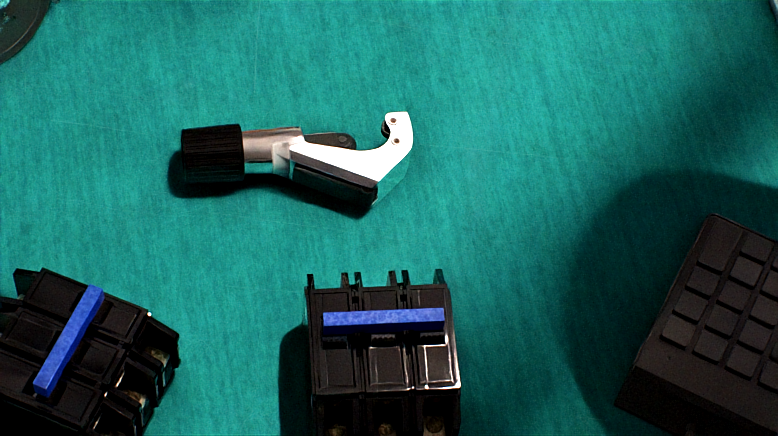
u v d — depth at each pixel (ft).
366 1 3.710
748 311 3.349
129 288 3.342
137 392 3.099
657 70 3.668
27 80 3.560
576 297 3.391
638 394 3.262
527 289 3.393
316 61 3.626
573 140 3.569
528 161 3.537
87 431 2.990
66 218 3.408
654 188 3.524
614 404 3.278
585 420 3.264
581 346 3.339
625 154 3.560
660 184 3.529
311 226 3.433
